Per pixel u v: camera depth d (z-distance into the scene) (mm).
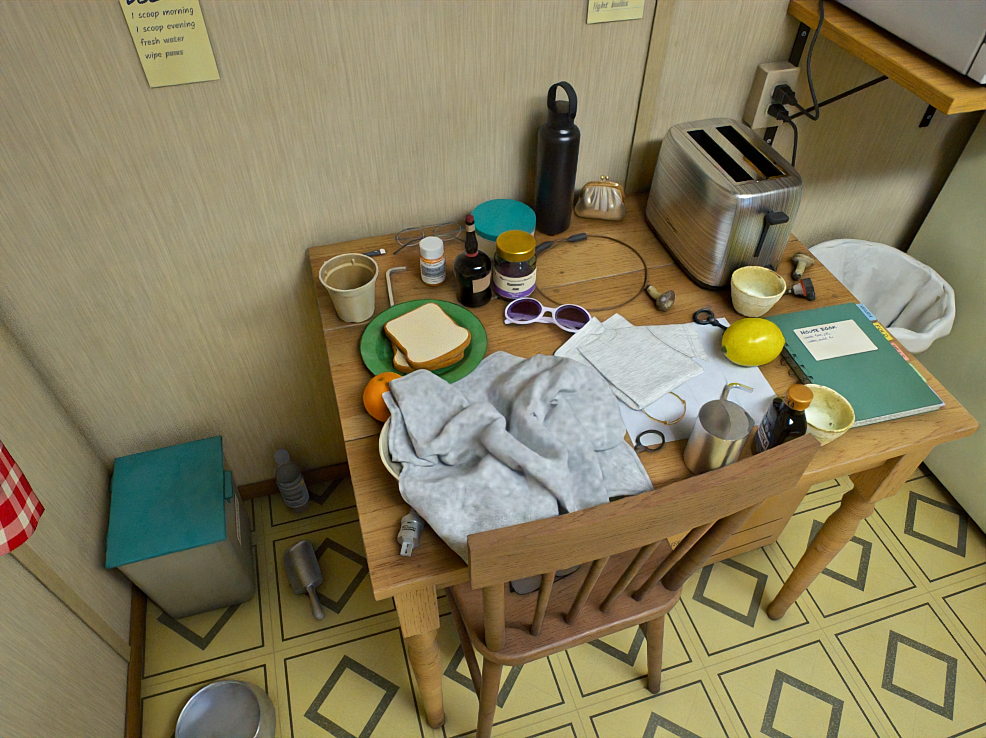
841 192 1583
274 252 1260
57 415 1339
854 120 1436
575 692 1442
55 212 1087
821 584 1610
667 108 1282
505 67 1133
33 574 1114
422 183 1246
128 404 1419
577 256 1247
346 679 1456
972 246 1535
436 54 1084
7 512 824
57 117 988
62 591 1192
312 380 1524
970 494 1678
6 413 1143
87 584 1310
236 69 1013
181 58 977
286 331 1402
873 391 1004
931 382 1042
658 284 1195
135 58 963
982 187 1482
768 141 1402
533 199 1344
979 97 942
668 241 1239
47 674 1092
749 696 1437
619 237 1287
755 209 1064
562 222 1269
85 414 1404
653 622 1231
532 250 1093
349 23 1013
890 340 1104
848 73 1343
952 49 960
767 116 1310
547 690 1444
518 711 1415
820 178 1530
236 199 1163
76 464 1379
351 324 1120
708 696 1437
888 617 1555
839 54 1305
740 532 1554
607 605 1069
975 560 1652
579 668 1476
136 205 1118
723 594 1592
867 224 1693
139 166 1074
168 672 1462
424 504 824
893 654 1497
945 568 1638
